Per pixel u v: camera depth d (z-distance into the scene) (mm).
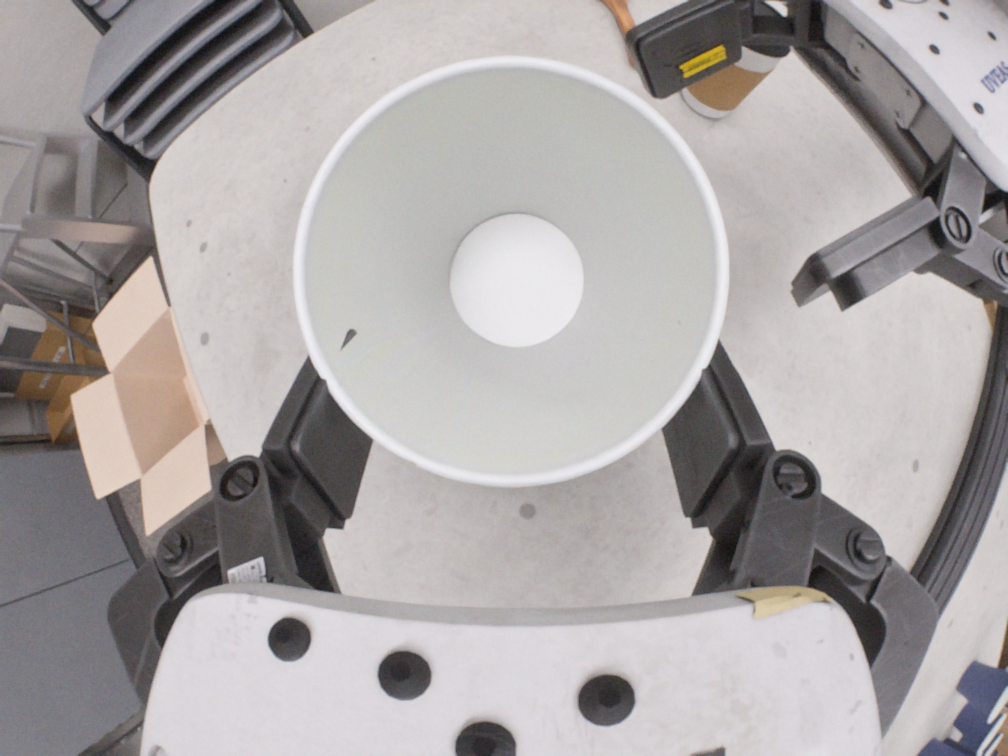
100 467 632
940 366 235
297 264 74
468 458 87
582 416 99
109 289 1071
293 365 256
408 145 85
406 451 81
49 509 649
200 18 363
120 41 306
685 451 83
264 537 53
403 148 85
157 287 702
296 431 68
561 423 101
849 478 235
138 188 716
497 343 182
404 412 93
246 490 62
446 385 119
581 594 240
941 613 189
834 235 246
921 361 236
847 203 247
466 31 267
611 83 64
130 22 310
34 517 572
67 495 753
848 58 66
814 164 250
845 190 248
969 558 190
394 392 96
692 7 73
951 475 227
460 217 150
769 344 244
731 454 63
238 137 271
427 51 267
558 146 98
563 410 107
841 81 80
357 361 90
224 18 360
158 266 1059
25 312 668
